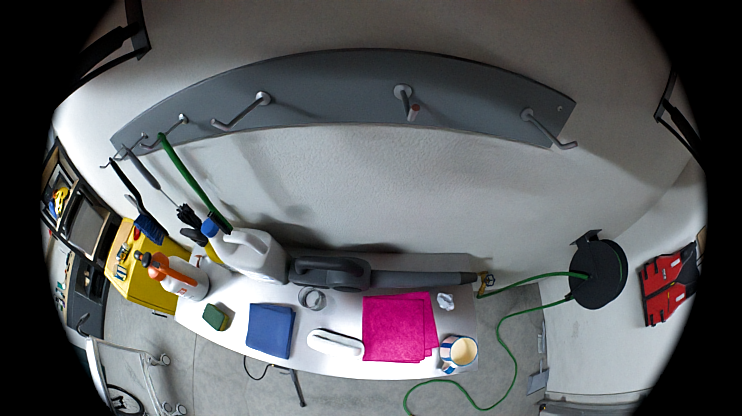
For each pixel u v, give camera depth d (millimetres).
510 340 1089
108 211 562
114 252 486
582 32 77
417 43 158
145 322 896
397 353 442
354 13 133
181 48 118
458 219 444
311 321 496
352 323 498
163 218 565
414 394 927
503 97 177
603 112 151
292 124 229
